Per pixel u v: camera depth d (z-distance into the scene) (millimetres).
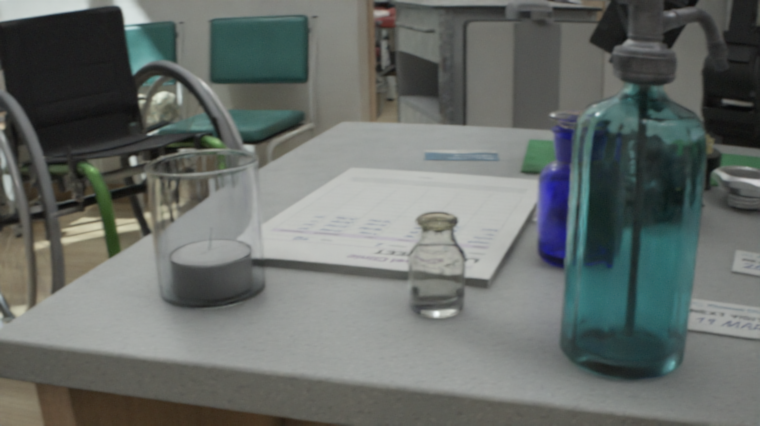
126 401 653
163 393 510
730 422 408
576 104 1898
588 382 452
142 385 512
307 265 626
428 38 1981
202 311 563
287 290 591
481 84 1840
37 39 2194
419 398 456
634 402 430
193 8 3267
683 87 2829
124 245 3174
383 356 491
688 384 446
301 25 3033
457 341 506
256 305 568
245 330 531
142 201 3111
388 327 528
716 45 403
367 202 766
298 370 478
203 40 3317
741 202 755
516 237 671
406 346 502
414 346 501
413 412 461
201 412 782
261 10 3190
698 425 412
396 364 481
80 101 2310
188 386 501
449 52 1888
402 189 805
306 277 614
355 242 661
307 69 3092
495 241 653
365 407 469
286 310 558
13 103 1988
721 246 658
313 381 472
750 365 463
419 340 509
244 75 3175
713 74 1026
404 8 2154
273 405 488
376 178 849
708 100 1070
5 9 3516
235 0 3202
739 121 1051
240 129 2831
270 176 904
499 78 1841
